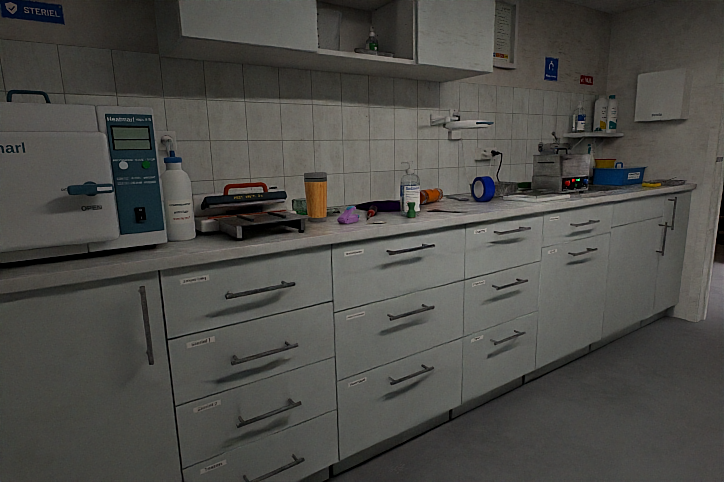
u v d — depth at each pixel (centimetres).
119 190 113.3
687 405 201.1
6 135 95.4
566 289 220.6
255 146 182.6
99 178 106.0
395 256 155.5
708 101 274.5
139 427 115.4
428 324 169.6
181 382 119.8
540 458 169.0
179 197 130.6
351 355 151.0
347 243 143.4
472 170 256.1
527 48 268.4
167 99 161.7
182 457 123.1
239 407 130.5
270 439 138.0
